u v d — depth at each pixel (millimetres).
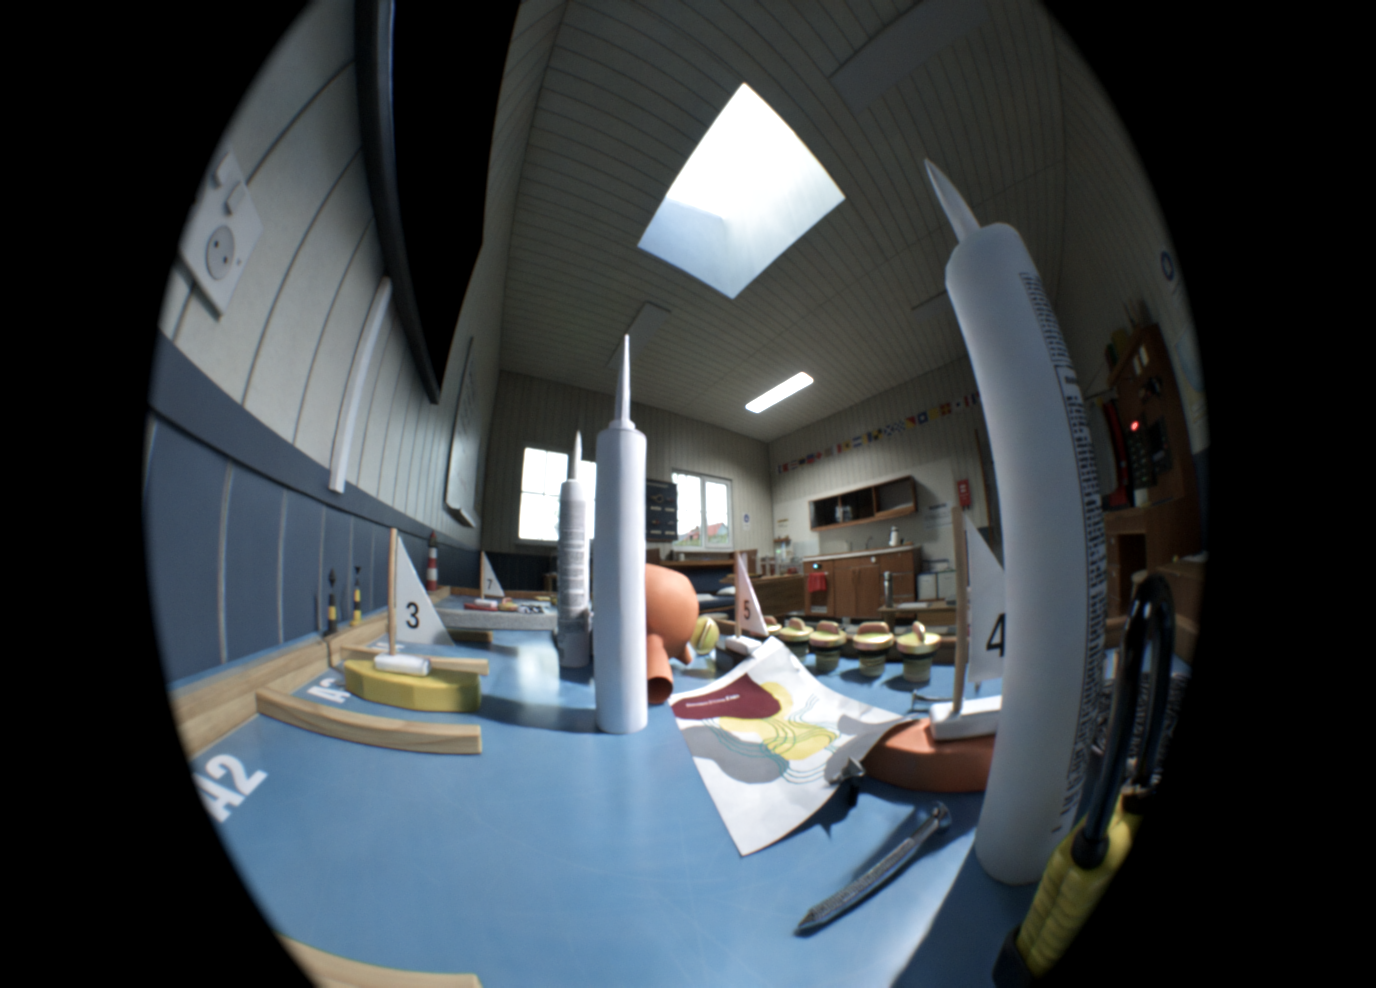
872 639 291
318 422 241
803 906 67
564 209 1839
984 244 66
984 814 53
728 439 5843
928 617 2935
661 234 2419
